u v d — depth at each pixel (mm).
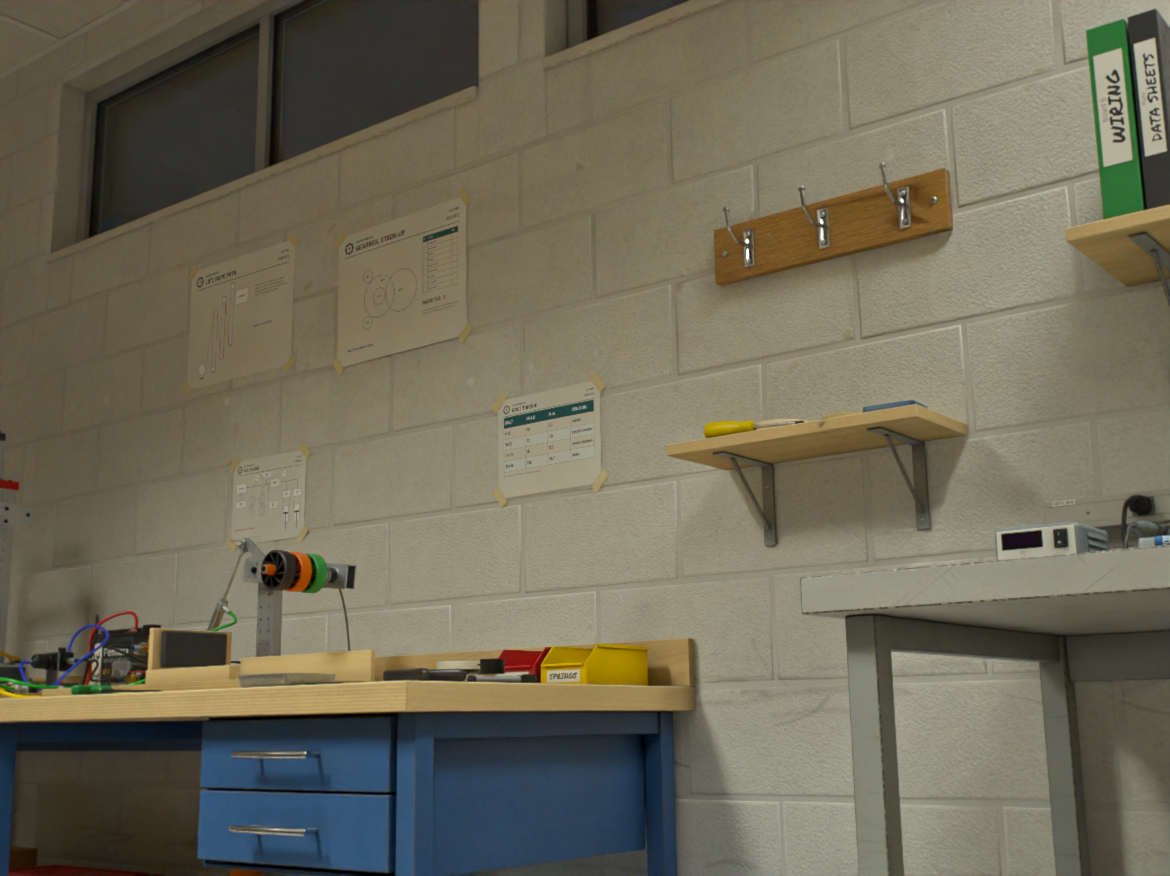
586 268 2903
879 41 2542
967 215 2381
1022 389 2273
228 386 3611
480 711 2144
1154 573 1378
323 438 3345
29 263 4349
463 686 2086
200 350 3707
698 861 2519
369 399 3263
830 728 2396
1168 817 2036
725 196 2707
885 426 2234
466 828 2151
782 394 2558
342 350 3346
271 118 3839
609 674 2475
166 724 3048
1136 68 1953
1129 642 2044
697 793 2543
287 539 3372
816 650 2435
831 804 2373
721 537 2594
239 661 3244
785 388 2556
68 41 4402
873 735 1592
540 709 2219
